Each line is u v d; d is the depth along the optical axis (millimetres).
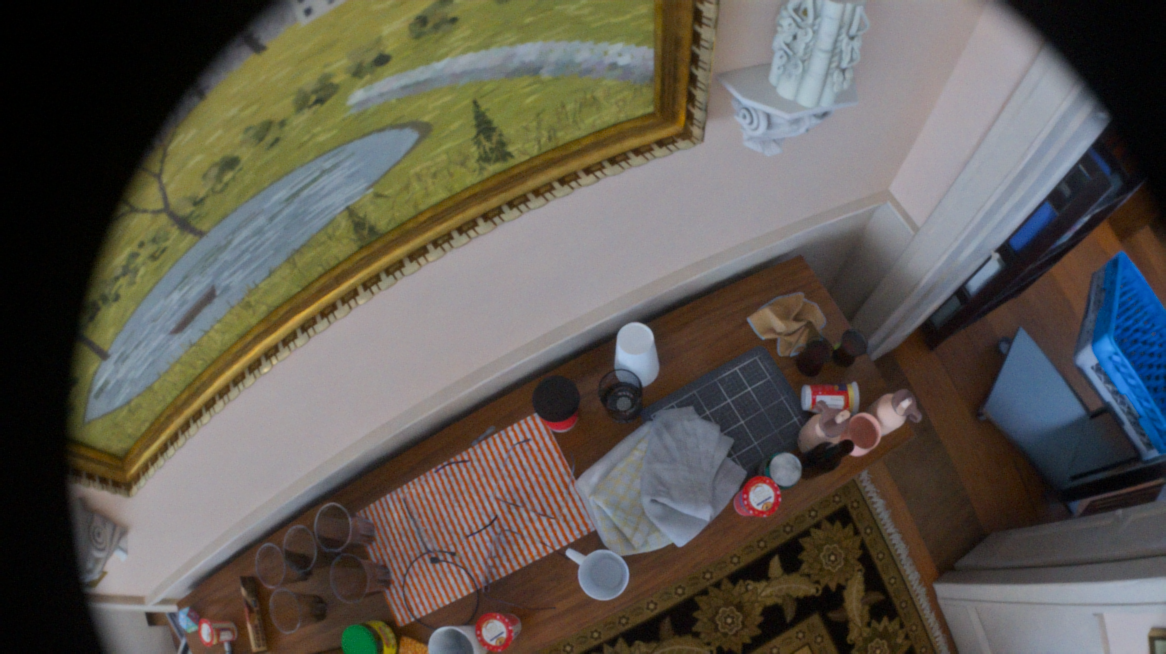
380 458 1077
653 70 469
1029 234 1137
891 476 1808
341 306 531
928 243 1011
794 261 1136
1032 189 795
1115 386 1042
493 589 998
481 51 352
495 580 1002
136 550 685
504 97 421
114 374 354
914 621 1686
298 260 457
